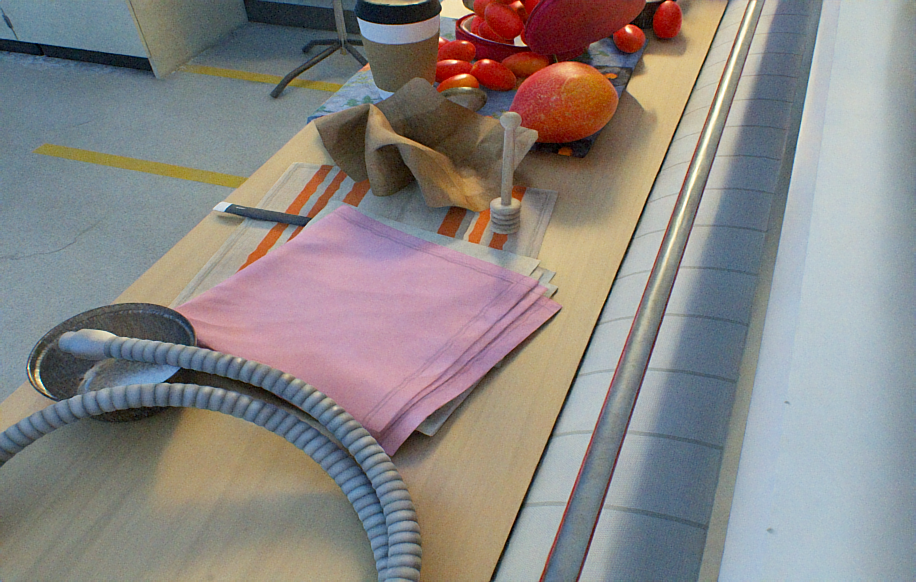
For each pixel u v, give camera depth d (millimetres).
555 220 562
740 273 476
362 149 603
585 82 579
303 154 637
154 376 456
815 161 458
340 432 389
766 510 284
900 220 422
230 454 413
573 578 259
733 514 301
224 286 487
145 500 393
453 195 545
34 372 417
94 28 2518
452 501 389
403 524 353
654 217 554
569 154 624
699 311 454
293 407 437
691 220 406
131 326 460
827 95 512
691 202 414
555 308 489
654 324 346
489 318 474
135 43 2515
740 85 668
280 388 397
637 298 483
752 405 342
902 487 297
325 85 2573
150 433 425
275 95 2492
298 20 2914
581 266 523
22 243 1965
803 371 332
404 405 417
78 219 2038
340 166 600
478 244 538
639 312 354
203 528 380
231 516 385
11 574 365
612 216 564
